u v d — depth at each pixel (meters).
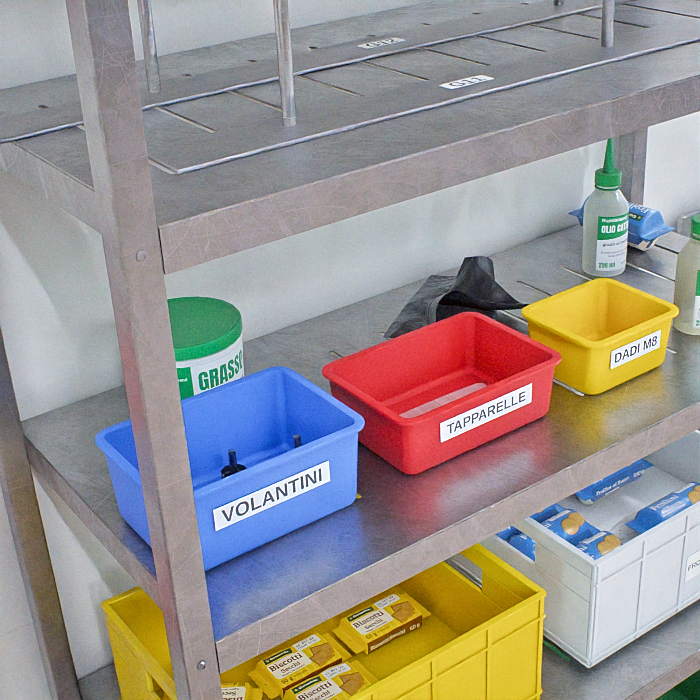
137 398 0.820
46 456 1.202
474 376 1.299
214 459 1.145
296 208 0.832
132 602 1.331
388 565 1.029
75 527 1.377
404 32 1.231
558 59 1.097
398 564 1.036
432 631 1.476
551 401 1.248
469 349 1.303
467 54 1.148
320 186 0.837
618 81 1.033
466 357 1.306
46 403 1.295
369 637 1.437
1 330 1.187
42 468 1.220
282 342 1.404
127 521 1.079
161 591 0.915
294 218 0.834
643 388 1.262
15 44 1.131
